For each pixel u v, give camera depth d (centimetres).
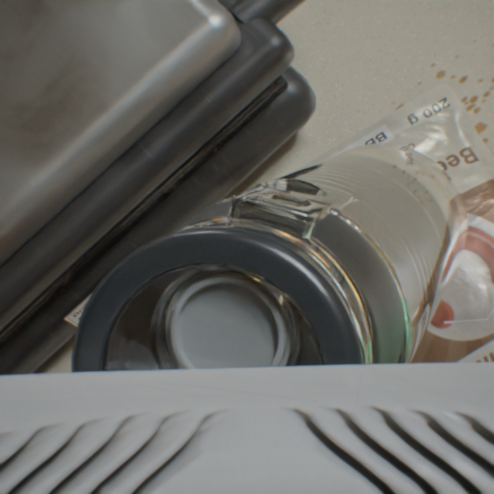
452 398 10.2
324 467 9.5
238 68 51.6
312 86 60.8
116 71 50.5
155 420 9.9
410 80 59.4
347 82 60.3
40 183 49.9
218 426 9.9
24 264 51.3
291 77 56.2
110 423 9.9
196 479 9.4
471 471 9.5
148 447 9.8
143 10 51.3
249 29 52.1
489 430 9.8
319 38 61.7
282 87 55.6
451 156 54.2
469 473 9.5
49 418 9.9
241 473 9.4
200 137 52.0
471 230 52.3
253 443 9.6
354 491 9.4
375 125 57.1
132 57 50.6
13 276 51.3
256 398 10.3
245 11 52.3
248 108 55.0
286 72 56.4
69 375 10.8
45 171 49.9
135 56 50.5
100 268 55.6
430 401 10.1
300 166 59.4
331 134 59.6
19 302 51.8
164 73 50.1
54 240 51.3
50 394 10.4
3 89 51.9
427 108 56.5
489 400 10.2
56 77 51.3
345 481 9.4
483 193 52.9
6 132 51.1
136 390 10.4
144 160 51.4
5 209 49.9
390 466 9.6
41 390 10.5
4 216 49.8
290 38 62.2
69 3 52.6
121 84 50.2
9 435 9.7
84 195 51.6
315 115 60.2
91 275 55.6
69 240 51.4
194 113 51.5
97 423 9.9
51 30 52.3
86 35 51.7
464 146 54.4
